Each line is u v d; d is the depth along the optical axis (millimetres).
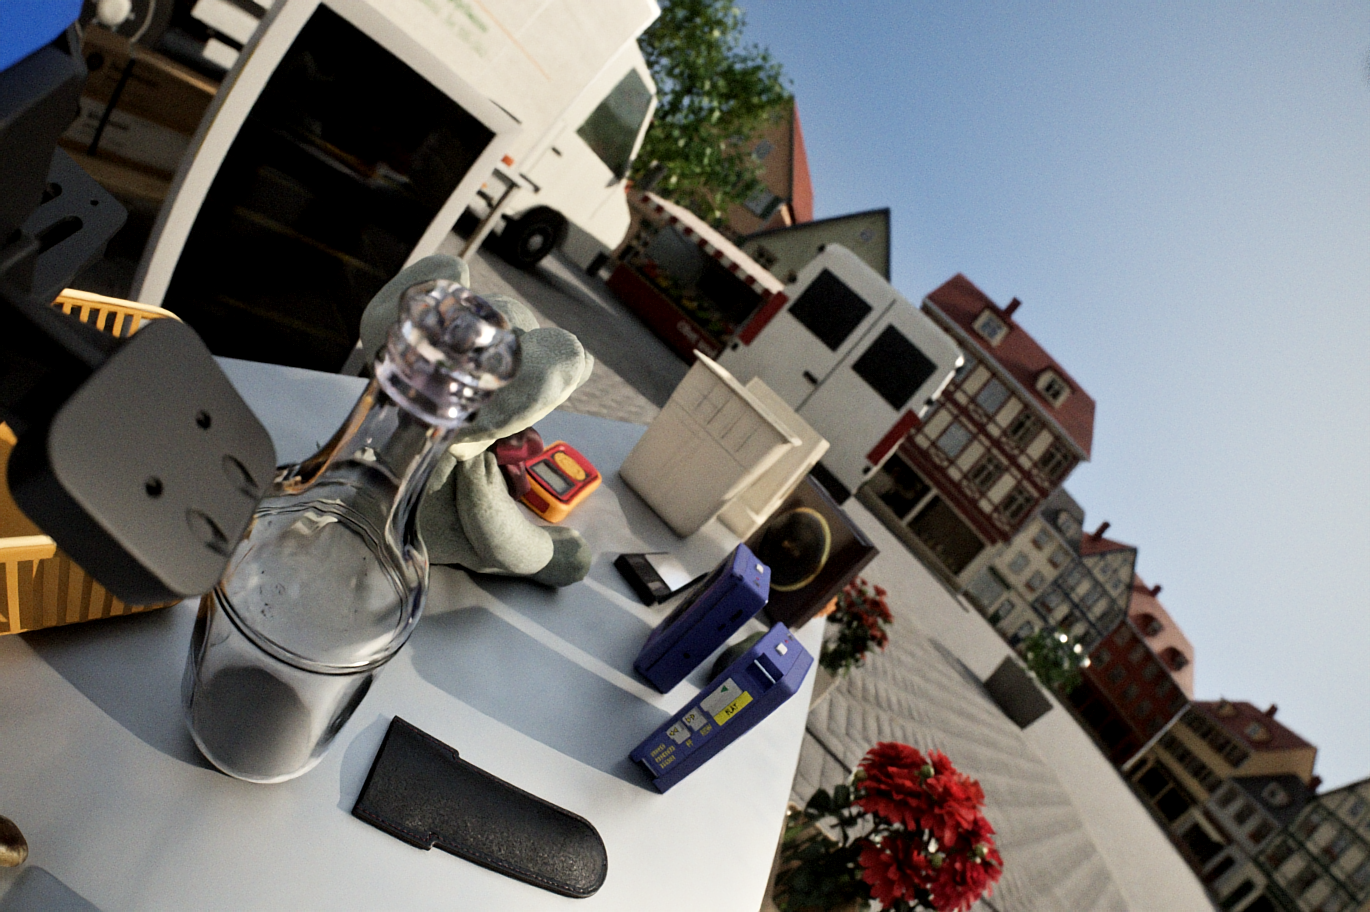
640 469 820
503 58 3125
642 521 758
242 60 562
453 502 337
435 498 328
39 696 110
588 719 365
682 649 445
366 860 179
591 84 3868
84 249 86
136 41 1341
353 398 453
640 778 350
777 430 736
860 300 4986
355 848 180
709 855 327
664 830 322
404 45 619
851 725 2108
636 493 833
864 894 509
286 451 335
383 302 350
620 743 367
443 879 197
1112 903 2616
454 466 330
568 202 4967
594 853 263
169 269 597
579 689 386
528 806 260
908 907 553
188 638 188
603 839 283
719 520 1061
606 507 704
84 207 87
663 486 811
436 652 312
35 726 102
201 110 877
